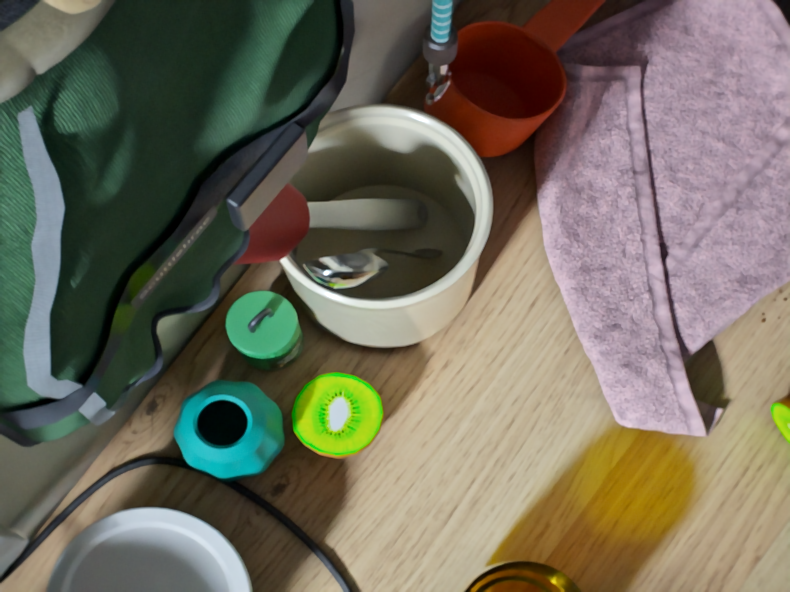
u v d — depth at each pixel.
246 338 0.971
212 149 0.571
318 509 1.025
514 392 1.040
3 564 0.850
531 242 1.061
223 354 1.047
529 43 1.043
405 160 0.994
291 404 1.040
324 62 0.601
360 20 0.908
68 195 0.461
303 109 0.620
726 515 1.023
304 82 0.593
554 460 1.031
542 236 1.062
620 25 1.089
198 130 0.551
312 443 0.999
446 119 1.027
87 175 0.461
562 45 1.048
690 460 1.030
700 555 1.018
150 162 0.540
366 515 1.024
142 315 0.753
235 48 0.527
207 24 0.501
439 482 1.028
